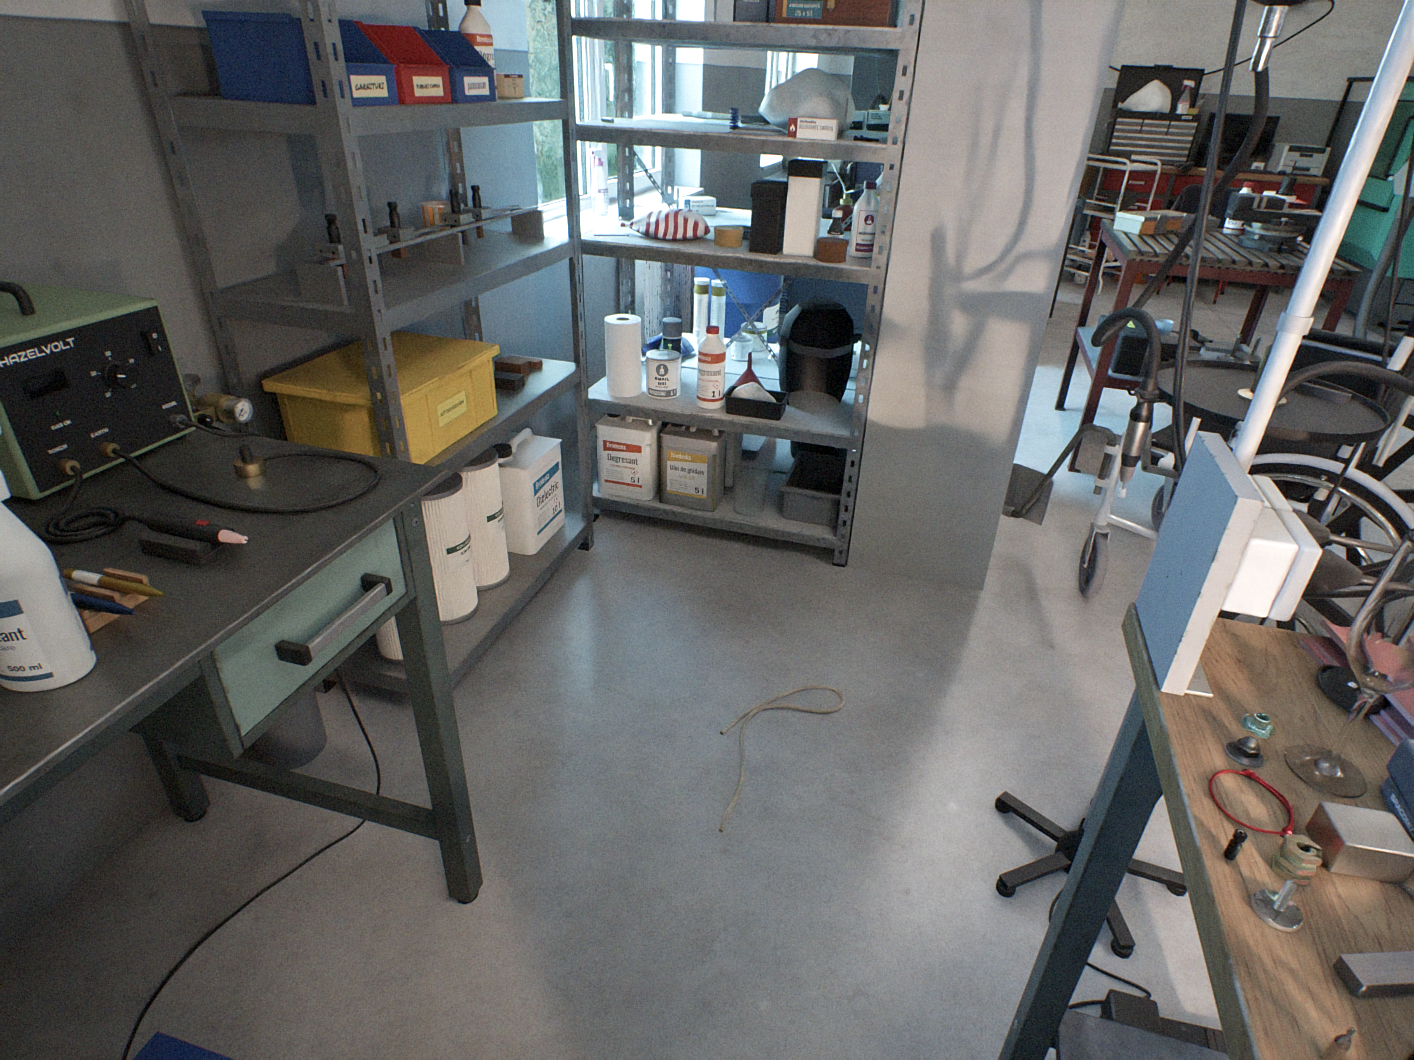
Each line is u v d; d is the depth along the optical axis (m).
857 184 4.737
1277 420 1.057
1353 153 0.608
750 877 1.562
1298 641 0.828
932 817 1.709
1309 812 0.630
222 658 0.822
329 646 0.977
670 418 2.474
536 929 1.449
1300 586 0.668
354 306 1.411
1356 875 0.579
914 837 1.662
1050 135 1.871
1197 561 0.711
